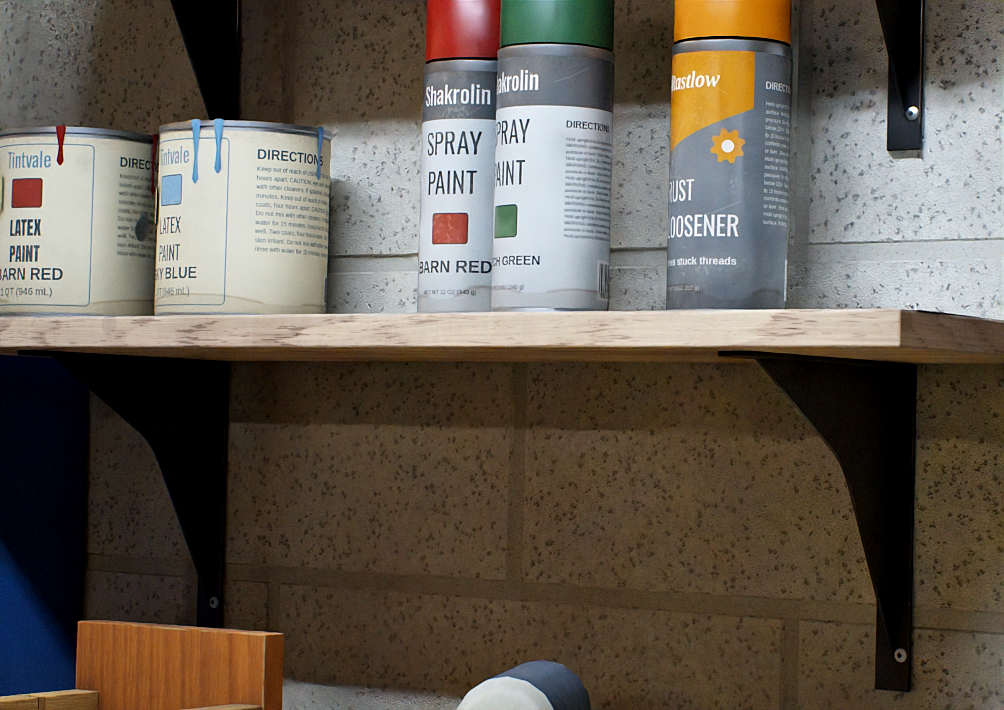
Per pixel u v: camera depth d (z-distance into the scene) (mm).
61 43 1951
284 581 1802
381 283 1760
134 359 1762
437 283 1582
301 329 1526
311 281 1695
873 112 1546
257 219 1670
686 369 1614
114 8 1920
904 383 1519
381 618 1746
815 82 1570
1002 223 1494
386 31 1766
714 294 1469
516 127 1514
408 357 1647
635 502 1632
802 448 1563
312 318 1522
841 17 1562
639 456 1631
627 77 1649
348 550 1766
